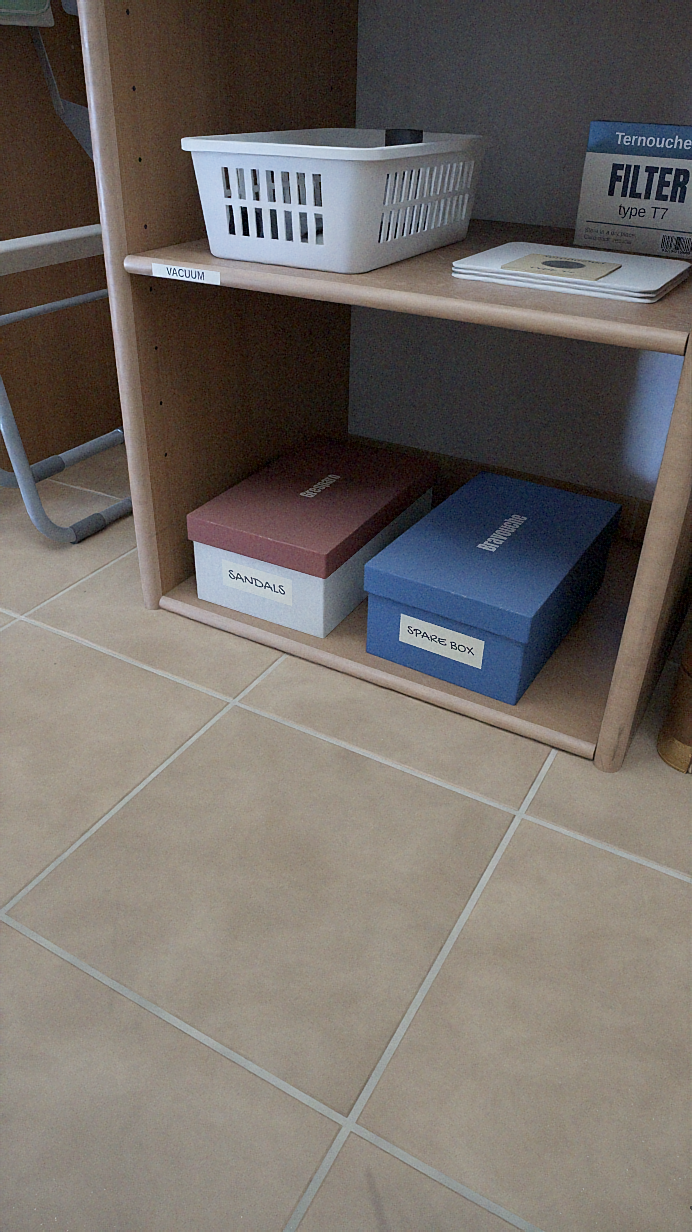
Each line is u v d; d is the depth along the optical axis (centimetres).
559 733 89.0
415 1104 58.1
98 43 78.3
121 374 94.9
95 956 67.4
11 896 72.2
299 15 101.8
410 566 94.2
